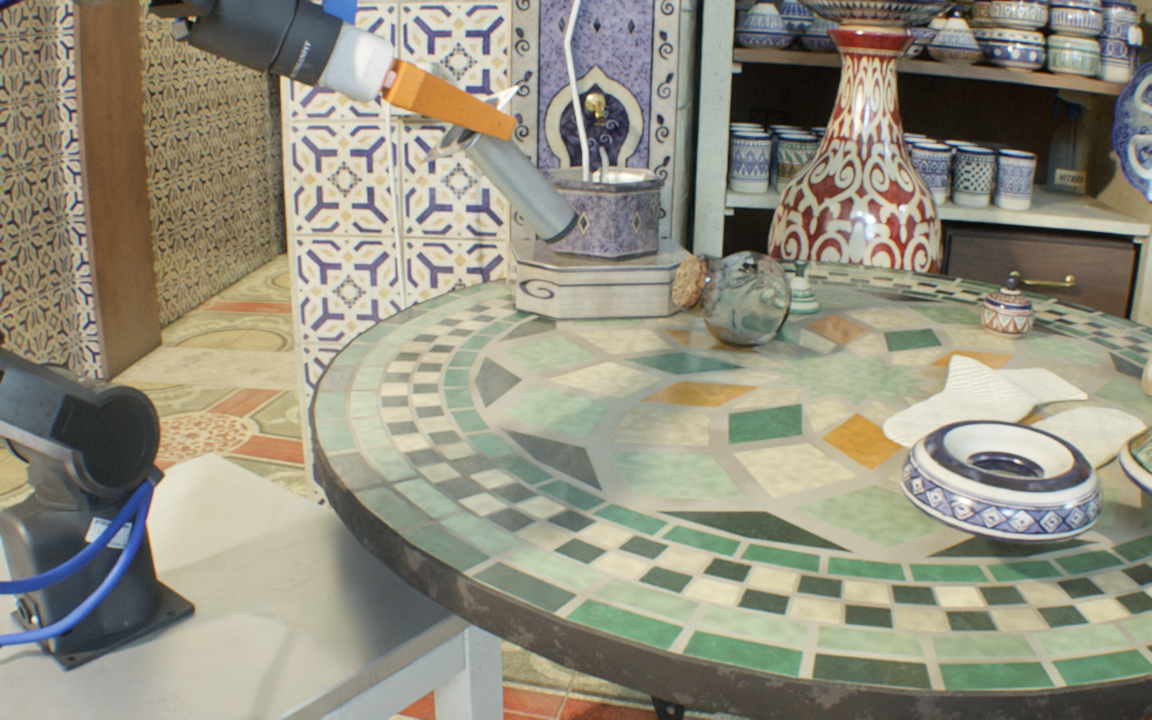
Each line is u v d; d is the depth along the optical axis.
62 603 0.507
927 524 0.557
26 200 2.042
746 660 0.434
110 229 2.314
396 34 1.200
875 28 1.298
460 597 0.501
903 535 0.545
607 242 0.921
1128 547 0.525
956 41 1.593
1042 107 1.977
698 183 1.688
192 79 2.834
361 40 0.561
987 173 1.657
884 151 1.339
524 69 0.960
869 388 0.772
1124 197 1.830
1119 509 0.572
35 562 0.490
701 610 0.473
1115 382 0.798
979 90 1.979
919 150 1.662
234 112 3.168
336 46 0.572
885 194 1.320
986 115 1.995
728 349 0.857
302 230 1.292
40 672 0.497
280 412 2.201
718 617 0.467
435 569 0.510
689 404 0.732
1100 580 0.492
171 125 2.730
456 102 0.588
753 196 1.688
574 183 0.911
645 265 0.921
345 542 0.662
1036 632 0.449
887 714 0.413
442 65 1.210
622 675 0.452
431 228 1.279
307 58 0.573
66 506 0.506
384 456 0.632
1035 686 0.408
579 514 0.565
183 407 2.209
